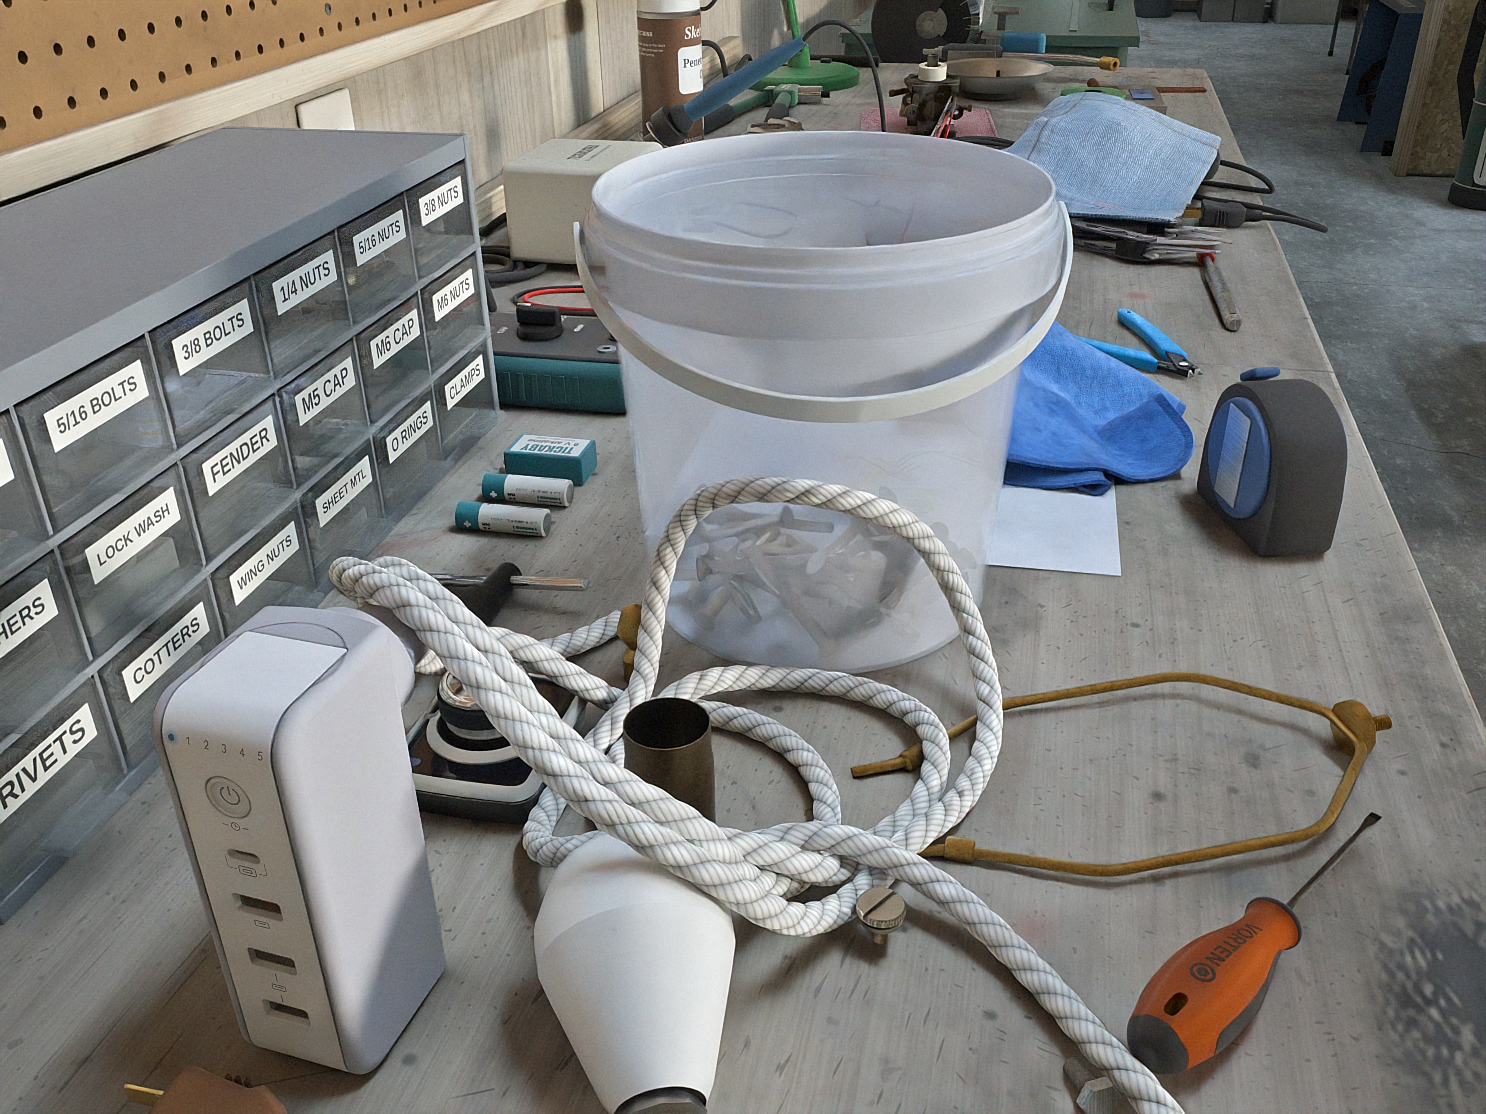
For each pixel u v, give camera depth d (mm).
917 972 418
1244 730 524
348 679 341
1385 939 426
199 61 758
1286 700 522
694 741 448
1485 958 417
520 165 1042
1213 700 542
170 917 445
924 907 442
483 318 776
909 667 567
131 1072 390
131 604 501
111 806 491
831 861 436
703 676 528
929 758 490
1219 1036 372
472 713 481
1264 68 7062
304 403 593
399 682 371
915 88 1441
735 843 416
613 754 501
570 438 743
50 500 462
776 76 1770
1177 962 388
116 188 632
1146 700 543
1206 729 525
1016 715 536
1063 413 747
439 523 694
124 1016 409
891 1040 395
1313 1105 372
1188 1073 382
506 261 1085
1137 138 1204
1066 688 551
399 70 1033
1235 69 7053
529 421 810
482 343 784
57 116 655
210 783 334
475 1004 410
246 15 797
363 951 368
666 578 537
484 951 429
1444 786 492
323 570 636
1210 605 607
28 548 441
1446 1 4640
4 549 441
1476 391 3127
